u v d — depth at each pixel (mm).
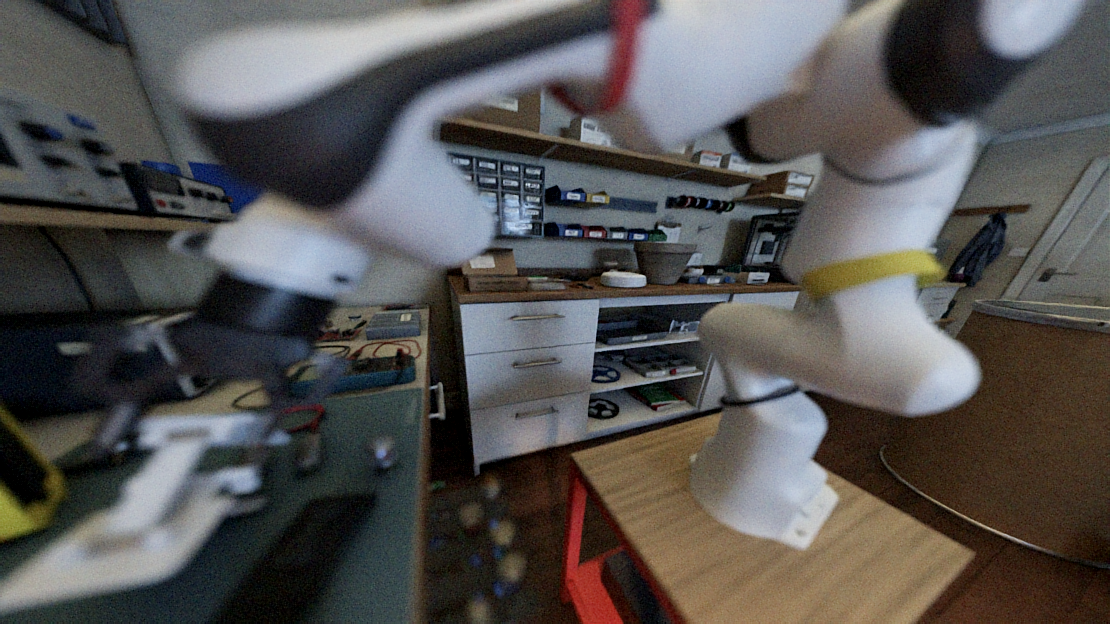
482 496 316
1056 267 2298
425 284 1260
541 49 146
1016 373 876
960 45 176
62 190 361
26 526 248
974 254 2539
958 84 191
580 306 966
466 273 933
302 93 119
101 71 695
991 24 169
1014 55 178
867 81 213
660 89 191
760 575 348
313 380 491
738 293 1247
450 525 282
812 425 350
